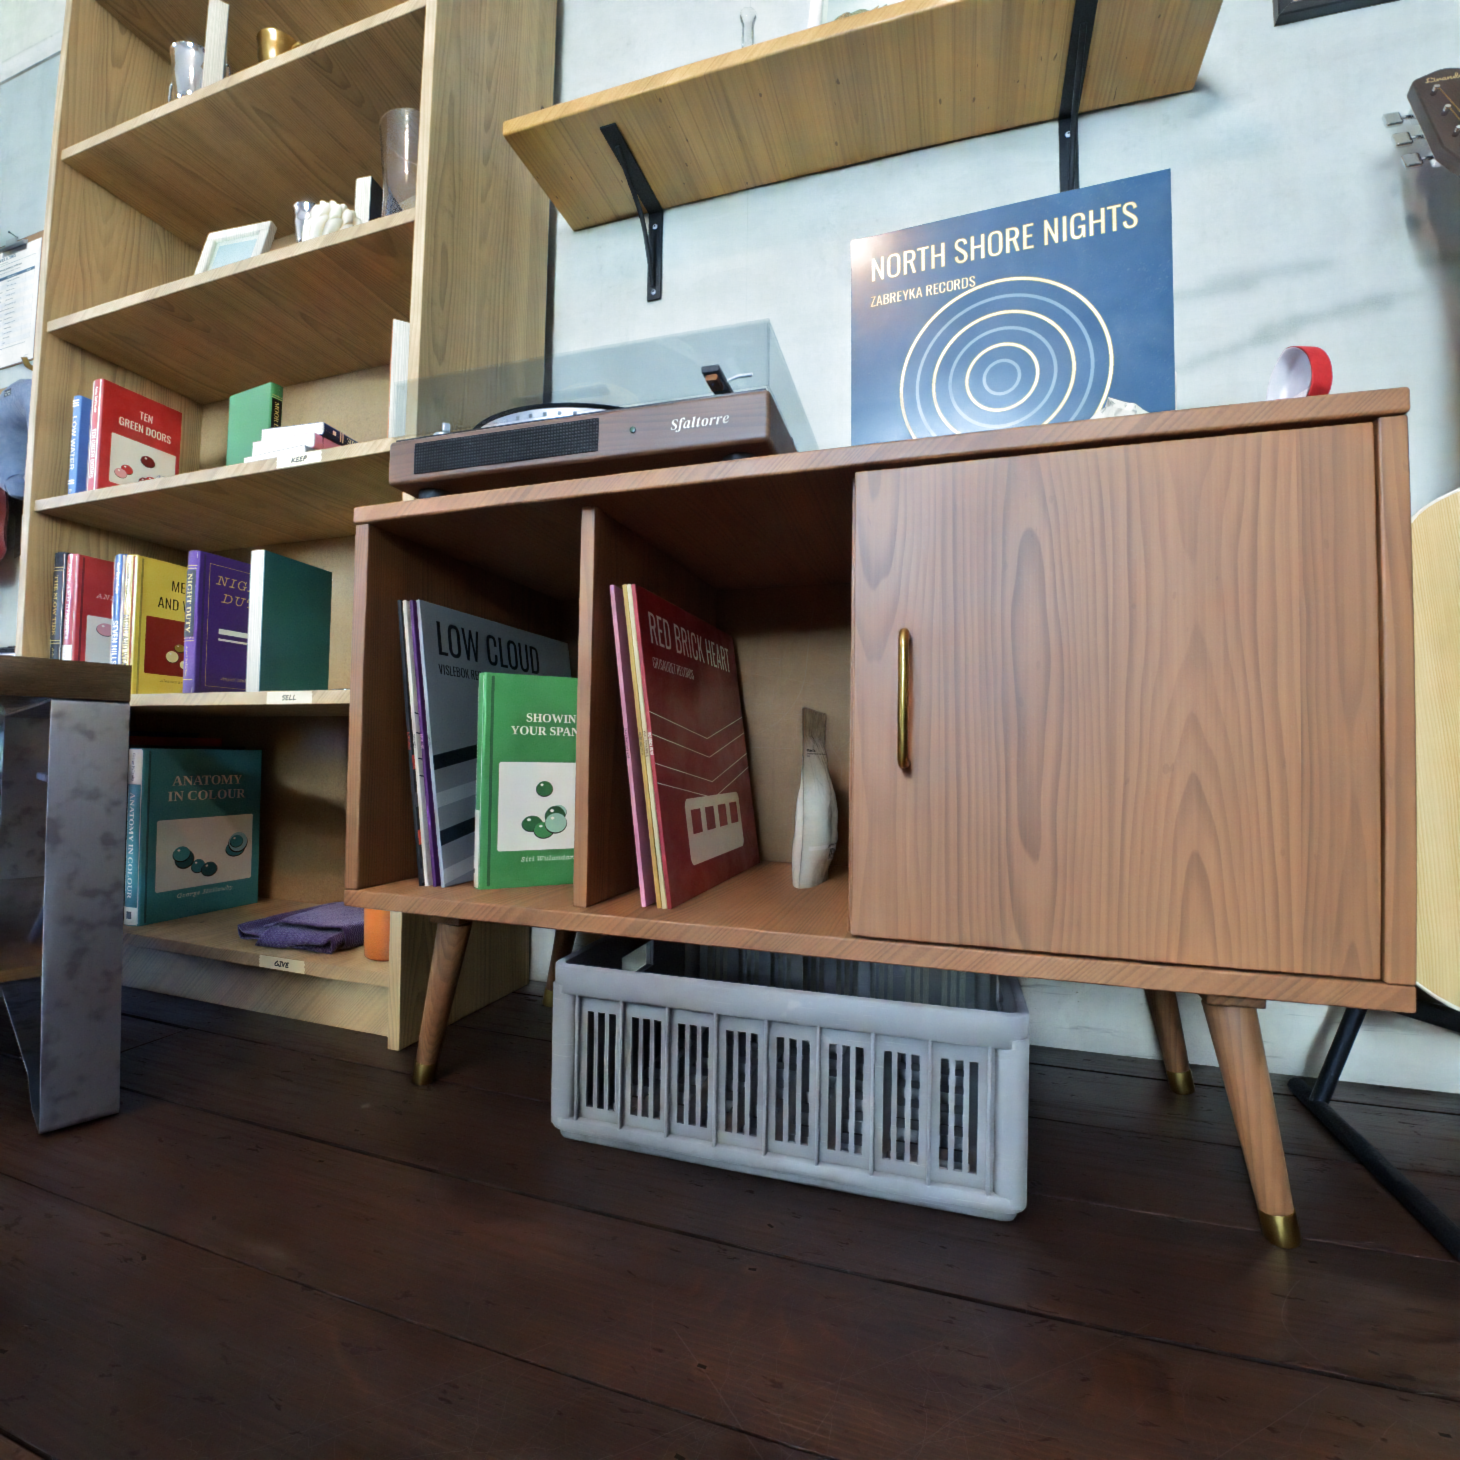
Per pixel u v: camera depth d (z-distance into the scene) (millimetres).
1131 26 803
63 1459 341
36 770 1051
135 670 1077
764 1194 583
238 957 942
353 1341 424
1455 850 589
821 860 802
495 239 1012
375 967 884
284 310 1077
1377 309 814
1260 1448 360
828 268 1026
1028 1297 470
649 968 867
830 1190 590
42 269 1128
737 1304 462
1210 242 872
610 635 711
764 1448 363
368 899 723
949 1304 464
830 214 1027
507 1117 701
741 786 930
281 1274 478
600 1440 365
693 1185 594
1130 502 516
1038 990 888
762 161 1013
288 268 981
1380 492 469
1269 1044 808
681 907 677
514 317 1059
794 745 981
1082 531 526
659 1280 483
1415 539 641
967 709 548
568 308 1161
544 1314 450
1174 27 801
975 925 541
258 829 1241
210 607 1050
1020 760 535
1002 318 726
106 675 666
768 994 601
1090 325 696
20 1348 405
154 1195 558
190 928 1050
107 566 1158
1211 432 503
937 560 558
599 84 1158
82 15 1154
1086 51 832
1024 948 529
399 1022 849
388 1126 678
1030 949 528
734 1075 614
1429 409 796
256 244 1134
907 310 761
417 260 878
